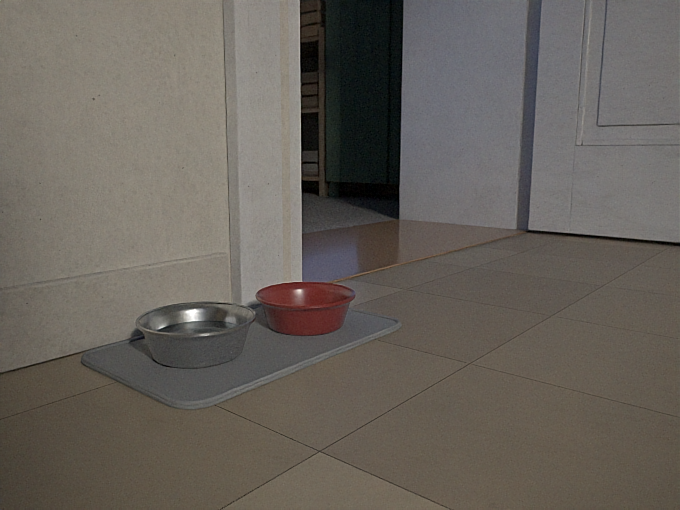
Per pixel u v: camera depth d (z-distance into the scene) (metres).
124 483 0.408
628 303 0.898
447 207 1.873
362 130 2.829
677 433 0.482
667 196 1.440
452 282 1.042
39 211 0.632
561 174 1.595
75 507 0.380
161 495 0.393
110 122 0.683
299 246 0.956
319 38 2.957
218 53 0.790
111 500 0.388
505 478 0.415
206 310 0.708
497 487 0.404
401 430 0.486
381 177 2.791
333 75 2.901
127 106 0.697
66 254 0.660
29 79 0.609
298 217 0.947
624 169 1.493
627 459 0.441
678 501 0.388
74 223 0.663
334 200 2.828
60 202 0.648
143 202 0.727
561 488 0.402
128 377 0.581
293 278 0.953
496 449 0.455
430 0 1.818
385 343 0.708
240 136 0.802
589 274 1.113
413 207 1.957
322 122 3.016
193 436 0.475
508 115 1.703
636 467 0.429
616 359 0.654
